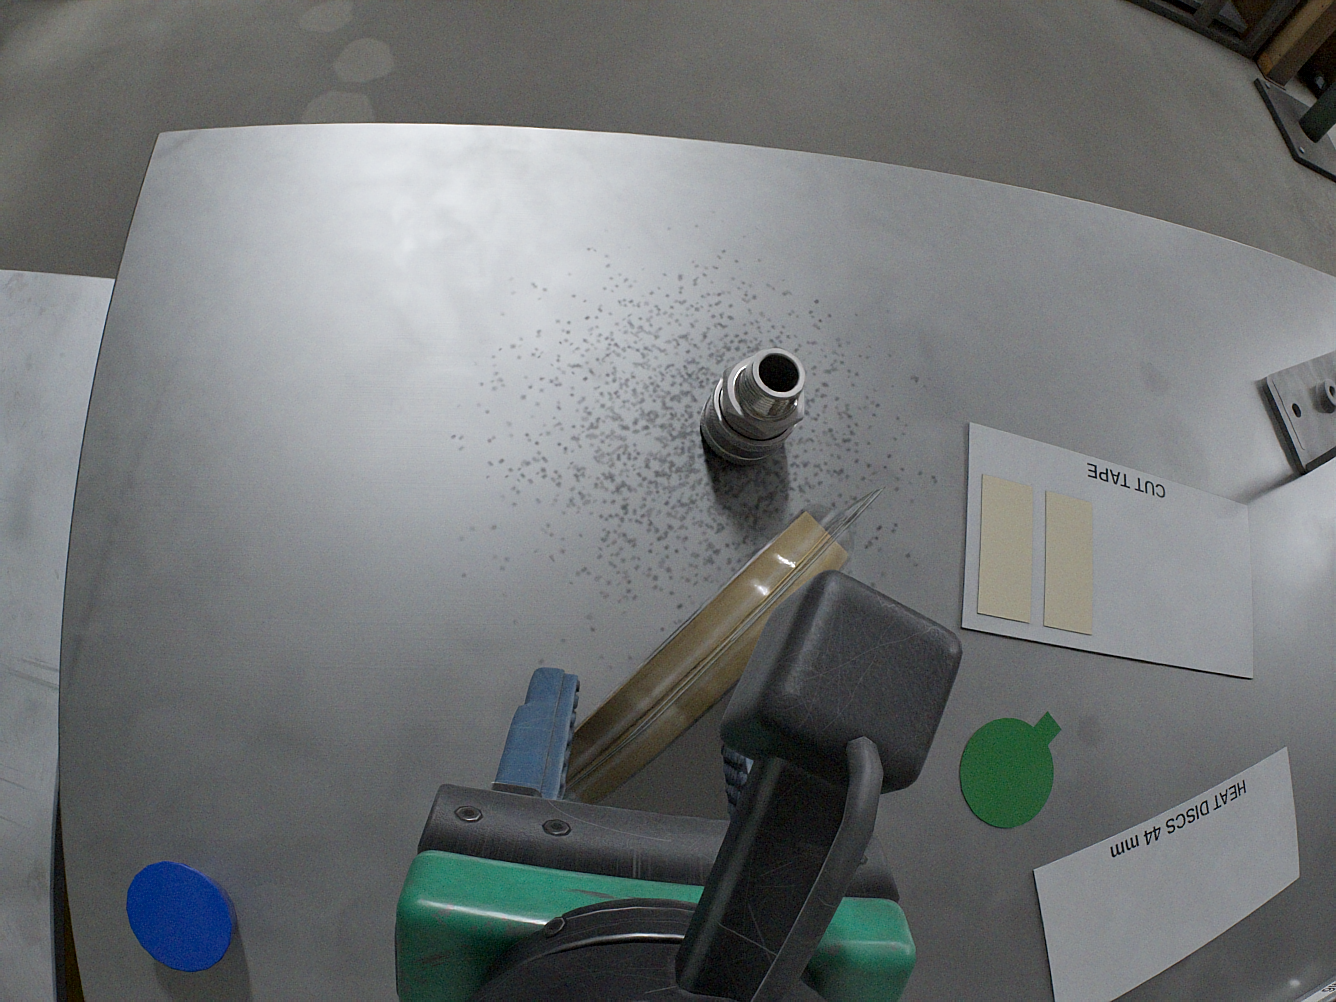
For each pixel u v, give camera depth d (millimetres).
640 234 392
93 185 1311
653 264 388
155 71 1407
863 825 85
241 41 1461
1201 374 439
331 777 298
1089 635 372
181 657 299
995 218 440
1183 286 459
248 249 354
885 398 389
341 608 317
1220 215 1849
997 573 372
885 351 397
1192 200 1837
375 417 342
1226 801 361
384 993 277
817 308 397
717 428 350
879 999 129
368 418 342
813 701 94
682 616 341
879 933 132
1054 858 338
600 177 398
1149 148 1861
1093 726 360
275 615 311
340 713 306
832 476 372
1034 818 342
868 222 420
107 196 1310
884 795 334
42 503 365
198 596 307
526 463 348
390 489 335
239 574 313
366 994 275
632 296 381
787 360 332
